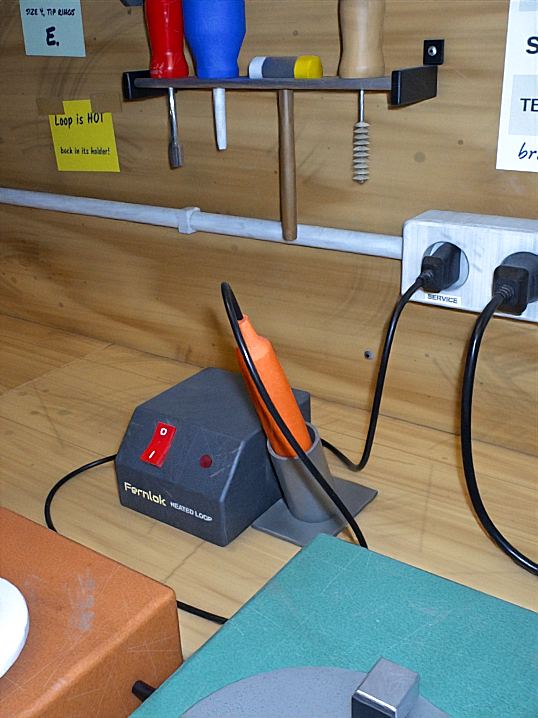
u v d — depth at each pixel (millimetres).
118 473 601
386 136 635
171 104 695
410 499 605
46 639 397
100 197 859
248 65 689
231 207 756
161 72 672
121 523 591
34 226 944
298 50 655
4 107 901
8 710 356
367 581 391
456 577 518
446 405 691
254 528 576
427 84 580
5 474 664
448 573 522
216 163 748
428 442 686
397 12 595
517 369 639
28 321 1020
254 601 381
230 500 548
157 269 845
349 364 738
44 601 424
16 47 854
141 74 700
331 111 657
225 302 418
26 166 914
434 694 324
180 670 342
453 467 646
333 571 399
